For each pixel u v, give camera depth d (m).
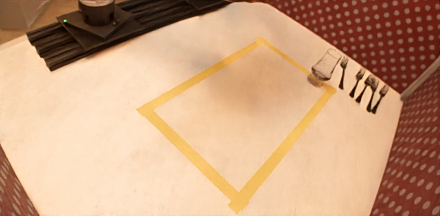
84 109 0.507
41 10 1.828
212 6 0.896
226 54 0.747
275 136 0.585
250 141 0.558
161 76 0.622
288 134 0.599
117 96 0.550
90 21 0.600
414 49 0.753
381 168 0.601
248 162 0.521
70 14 0.644
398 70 0.825
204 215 0.430
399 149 0.602
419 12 0.686
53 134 0.454
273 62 0.779
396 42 0.785
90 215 0.383
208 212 0.435
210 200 0.450
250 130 0.578
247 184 0.488
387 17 0.766
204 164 0.493
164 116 0.545
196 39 0.760
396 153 0.603
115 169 0.444
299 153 0.569
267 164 0.529
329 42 0.959
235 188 0.476
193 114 0.568
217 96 0.624
